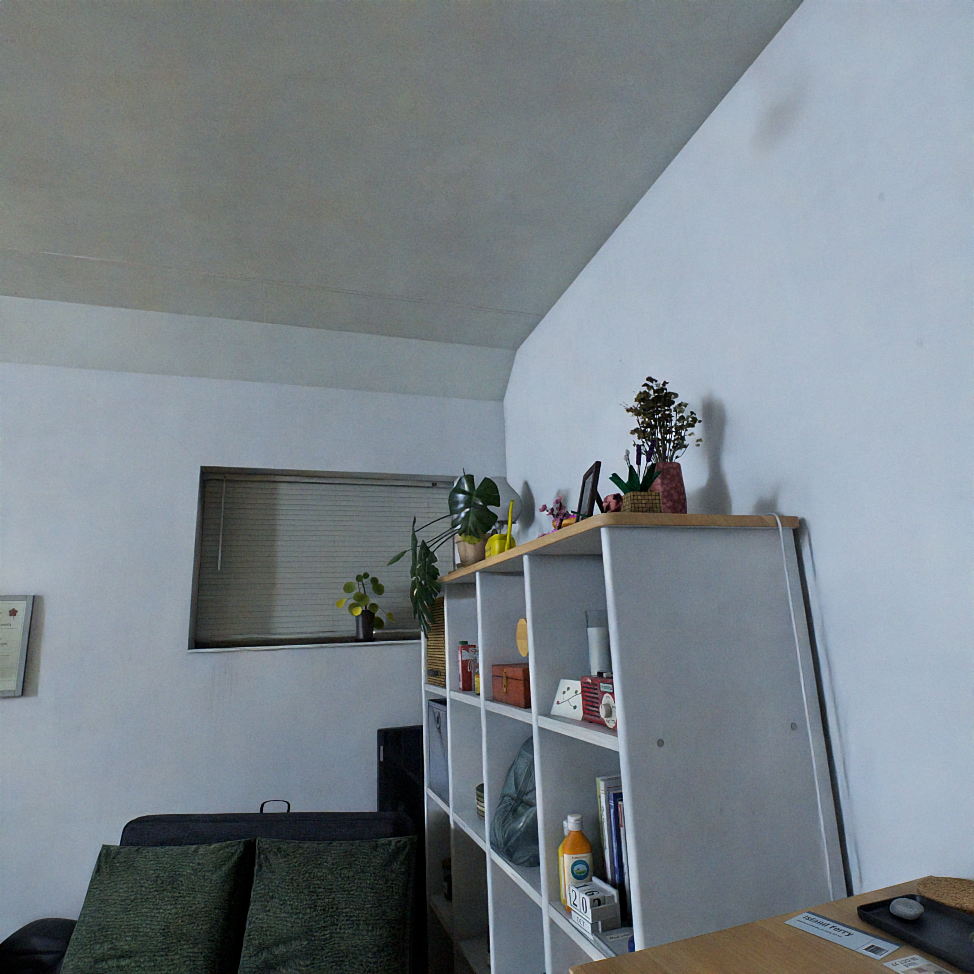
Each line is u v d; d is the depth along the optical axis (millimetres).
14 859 1858
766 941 730
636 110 1431
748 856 968
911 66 967
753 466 1281
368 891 1557
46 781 1932
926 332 935
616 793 1157
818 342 1131
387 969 1464
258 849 1641
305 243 1864
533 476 2419
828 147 1121
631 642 992
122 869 1638
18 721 1946
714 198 1428
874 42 1032
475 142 1507
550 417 2283
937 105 925
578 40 1251
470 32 1224
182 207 1681
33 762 1933
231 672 2179
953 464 890
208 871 1628
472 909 1807
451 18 1194
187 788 2051
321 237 1840
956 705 872
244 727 2150
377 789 2196
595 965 698
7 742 1924
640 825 924
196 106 1363
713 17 1212
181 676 2126
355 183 1626
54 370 2228
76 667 2033
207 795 2065
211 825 1794
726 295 1379
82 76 1272
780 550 1134
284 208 1707
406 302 2224
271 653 2236
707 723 1001
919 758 920
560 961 1177
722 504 1368
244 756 2128
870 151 1036
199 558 2391
